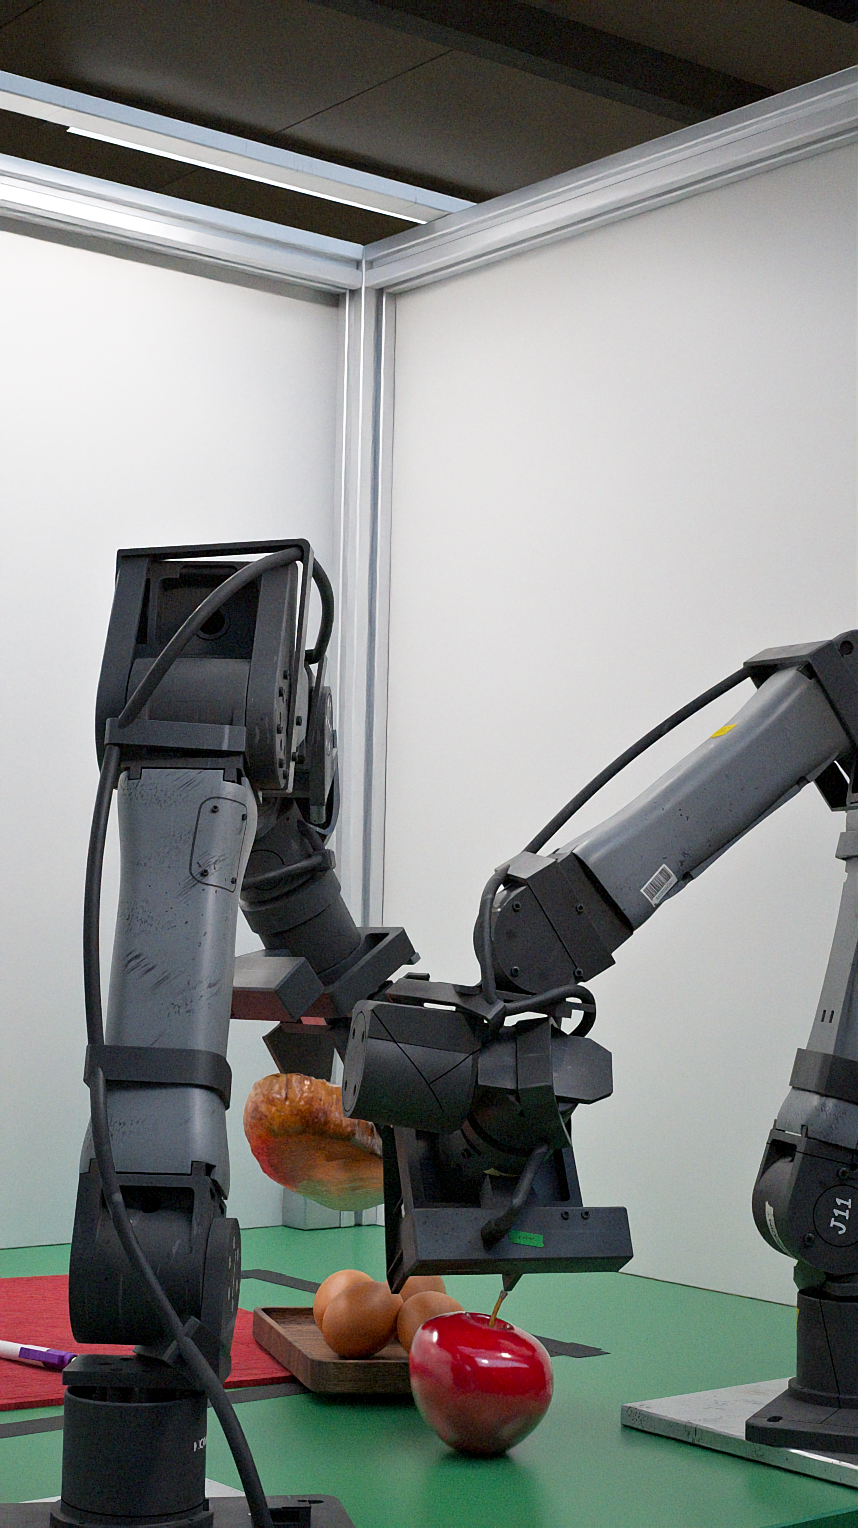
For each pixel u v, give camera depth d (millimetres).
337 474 2119
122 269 1987
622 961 1837
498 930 1204
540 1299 1681
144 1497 933
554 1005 1199
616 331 1887
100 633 1959
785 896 1702
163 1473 937
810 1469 1152
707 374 1800
